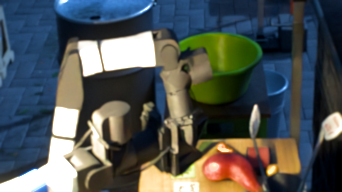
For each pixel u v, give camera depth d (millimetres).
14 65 4789
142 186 2064
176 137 1466
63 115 1799
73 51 1742
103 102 3410
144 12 3366
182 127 1791
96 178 1400
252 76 3373
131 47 1762
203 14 5382
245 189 2032
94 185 1402
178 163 1488
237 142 2238
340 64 2505
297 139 3010
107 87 3383
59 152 1844
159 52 1766
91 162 1400
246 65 3303
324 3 2974
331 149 2902
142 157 1462
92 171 1396
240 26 5169
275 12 5356
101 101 3409
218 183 2061
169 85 1808
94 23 3259
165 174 2109
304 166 3676
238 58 3344
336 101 2799
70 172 1377
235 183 2058
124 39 1782
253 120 1747
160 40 1755
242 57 3328
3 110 4285
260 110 3107
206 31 5121
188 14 5392
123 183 3580
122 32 3306
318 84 3213
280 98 3755
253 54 3257
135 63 1778
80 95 1770
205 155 2184
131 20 3313
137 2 3486
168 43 1763
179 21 5289
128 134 1431
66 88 1759
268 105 3141
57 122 1811
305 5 5449
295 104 2951
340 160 2760
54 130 1827
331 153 2902
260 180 2065
